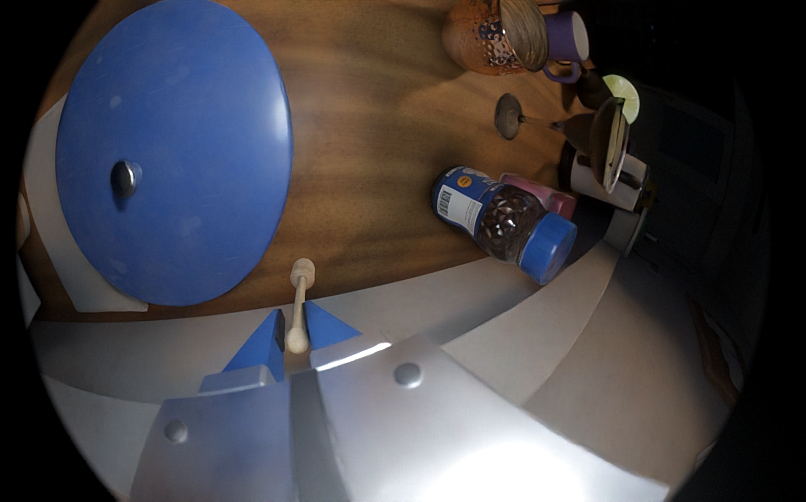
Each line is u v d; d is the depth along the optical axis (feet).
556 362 0.493
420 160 0.774
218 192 0.289
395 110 0.636
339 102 0.548
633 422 0.272
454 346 0.567
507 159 0.992
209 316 0.651
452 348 0.560
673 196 3.056
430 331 0.803
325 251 0.779
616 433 0.277
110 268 0.184
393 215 0.842
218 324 0.636
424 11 0.467
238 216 0.328
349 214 0.753
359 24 0.432
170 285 0.295
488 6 0.306
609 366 0.562
